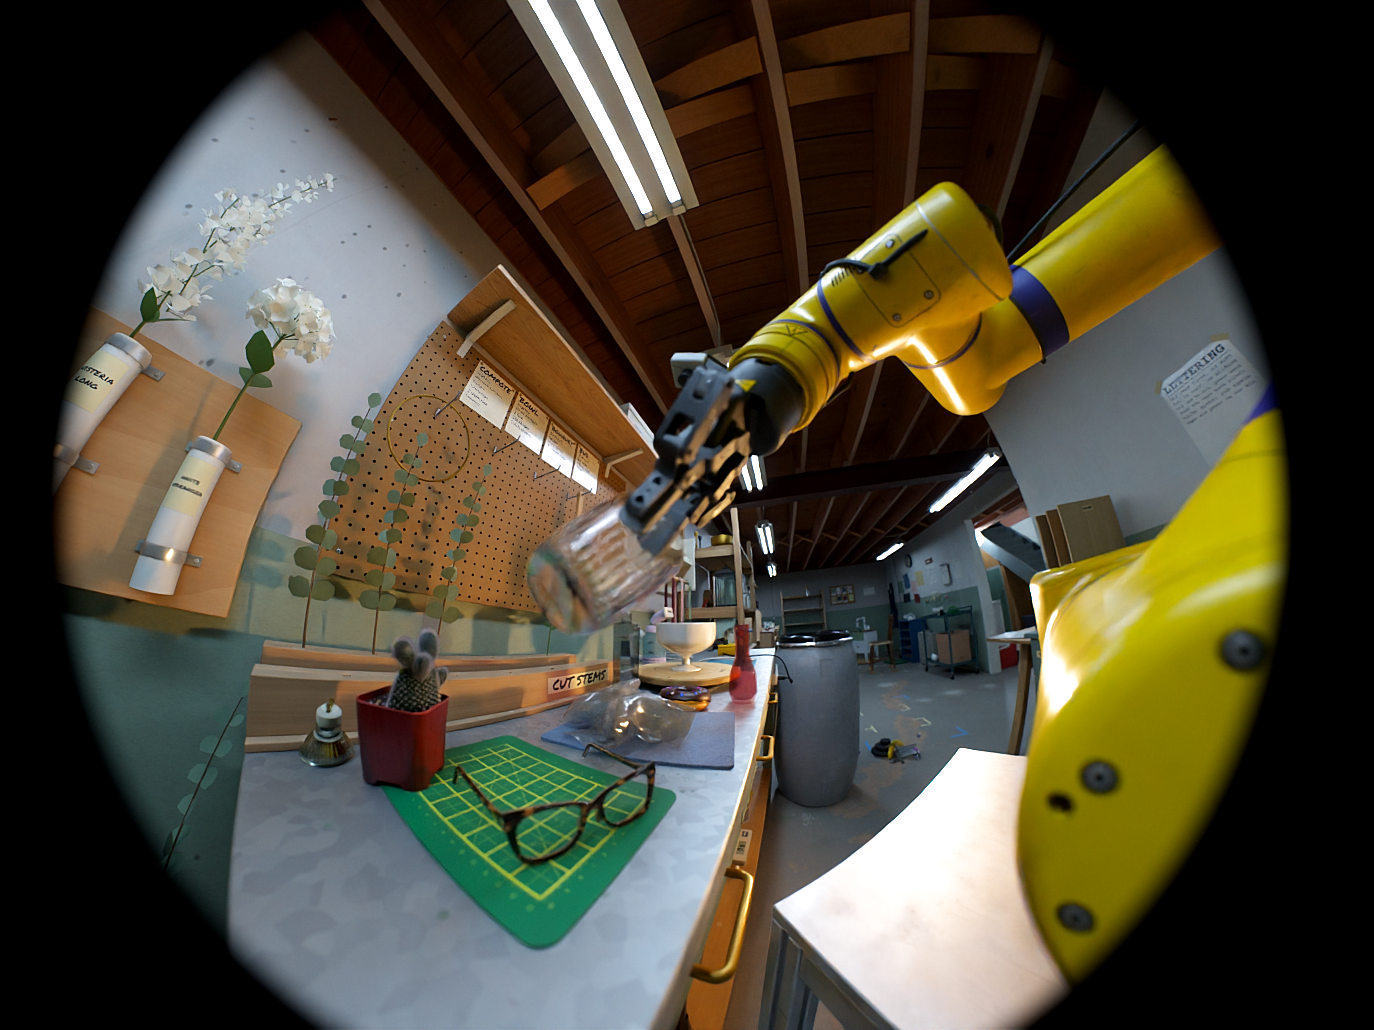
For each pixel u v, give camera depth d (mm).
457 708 265
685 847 119
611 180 414
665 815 156
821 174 518
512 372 706
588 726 338
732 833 139
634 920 62
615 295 1046
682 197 463
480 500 582
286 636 189
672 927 59
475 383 572
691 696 428
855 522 3930
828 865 536
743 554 1970
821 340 199
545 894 69
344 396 300
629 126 297
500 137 351
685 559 1623
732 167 550
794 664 1256
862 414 1458
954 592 2802
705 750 273
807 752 1029
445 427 499
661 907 71
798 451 2027
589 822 138
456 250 477
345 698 149
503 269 428
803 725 1097
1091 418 372
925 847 118
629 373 1537
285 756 74
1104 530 334
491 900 57
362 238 249
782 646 1392
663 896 78
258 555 170
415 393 426
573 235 740
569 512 895
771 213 694
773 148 424
